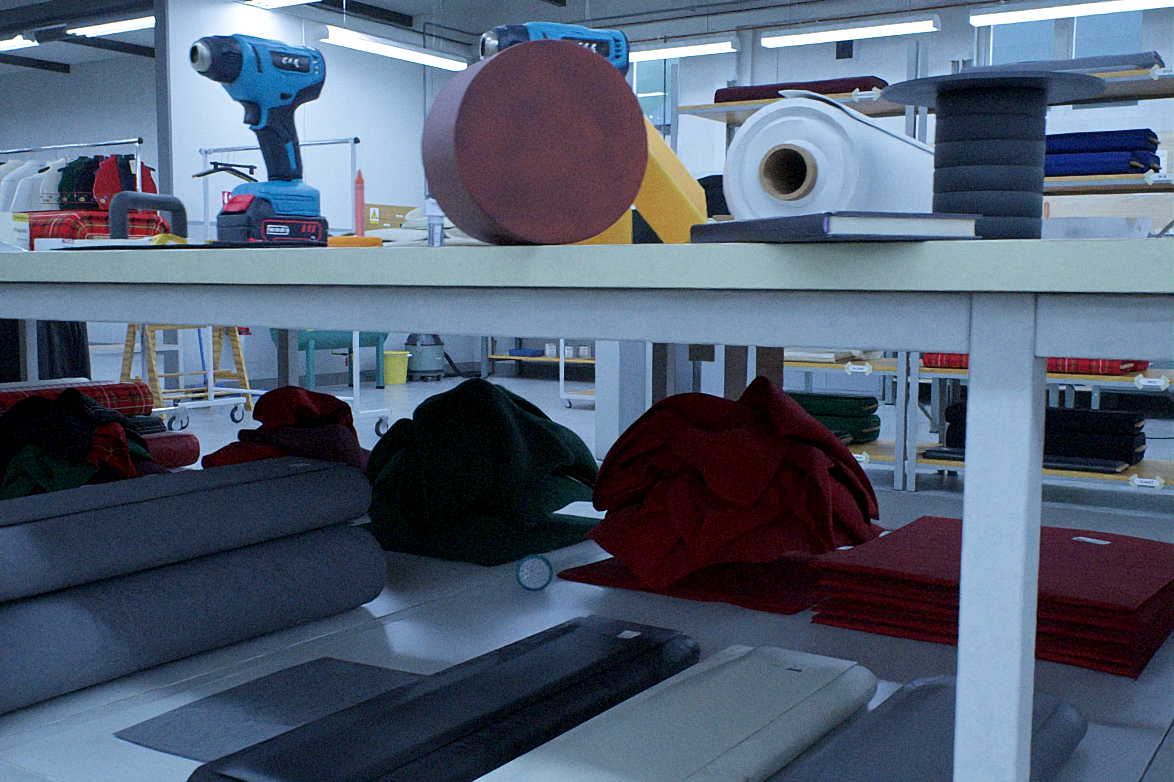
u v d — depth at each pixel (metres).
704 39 9.423
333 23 10.104
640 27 10.597
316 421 3.242
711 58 10.342
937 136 0.950
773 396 2.456
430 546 2.700
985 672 0.816
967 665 0.822
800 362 5.539
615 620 1.939
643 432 2.457
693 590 2.334
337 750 1.399
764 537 2.283
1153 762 1.527
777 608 2.220
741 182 1.084
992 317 0.795
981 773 0.823
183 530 1.865
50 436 3.103
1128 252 0.712
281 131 1.476
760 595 2.284
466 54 11.513
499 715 1.516
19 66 15.007
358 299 1.087
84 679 1.717
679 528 2.283
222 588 1.906
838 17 9.731
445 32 11.802
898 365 5.275
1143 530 4.468
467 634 2.058
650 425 2.421
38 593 1.706
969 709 0.824
